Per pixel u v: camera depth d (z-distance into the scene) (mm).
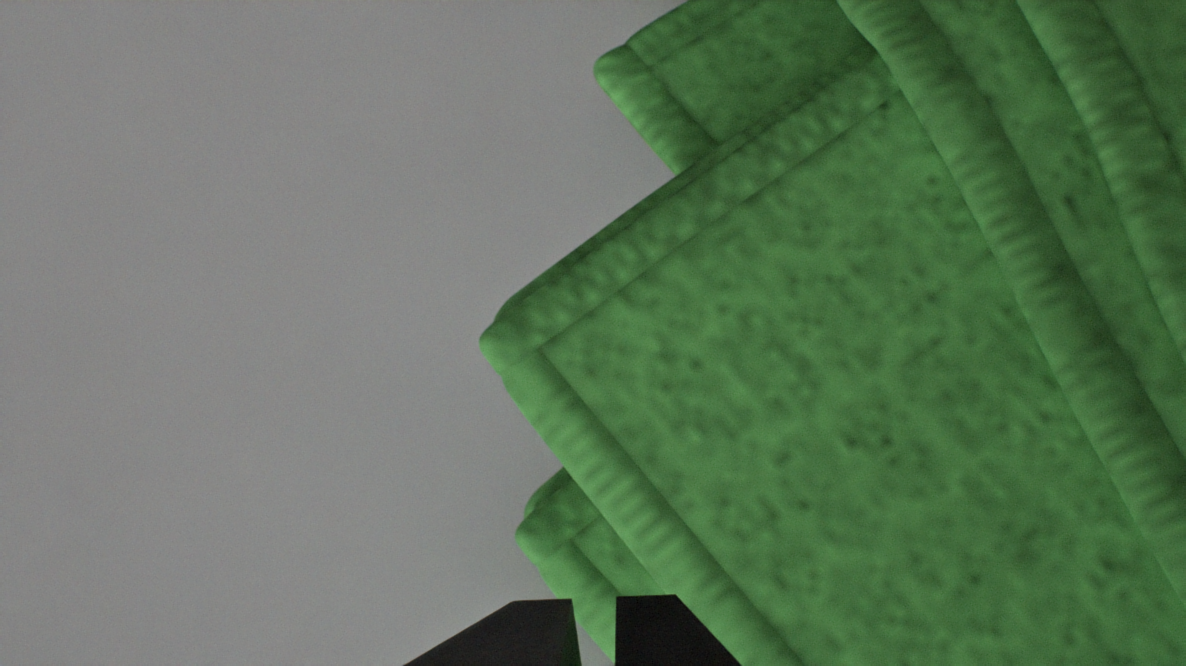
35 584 236
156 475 241
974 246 205
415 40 262
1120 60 203
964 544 194
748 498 197
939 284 204
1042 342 199
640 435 199
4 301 250
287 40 263
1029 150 205
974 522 195
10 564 237
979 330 202
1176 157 200
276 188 255
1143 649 189
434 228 252
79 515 239
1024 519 194
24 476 241
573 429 200
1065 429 197
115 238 253
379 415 243
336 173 255
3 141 259
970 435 198
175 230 253
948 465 197
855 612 192
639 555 197
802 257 206
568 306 205
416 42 262
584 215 252
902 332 203
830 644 191
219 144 257
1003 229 202
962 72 209
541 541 224
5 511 240
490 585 234
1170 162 199
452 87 259
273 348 246
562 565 223
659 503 197
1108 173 200
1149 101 202
